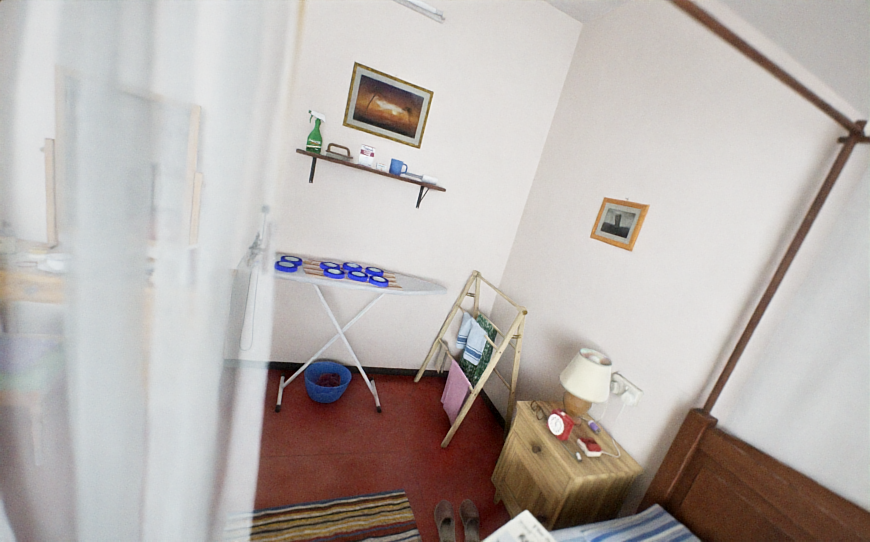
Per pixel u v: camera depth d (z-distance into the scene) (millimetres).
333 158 1950
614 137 1963
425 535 1587
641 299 1658
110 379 595
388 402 2442
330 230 2265
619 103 1966
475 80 2257
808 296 1078
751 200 1301
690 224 1497
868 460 947
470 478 1982
